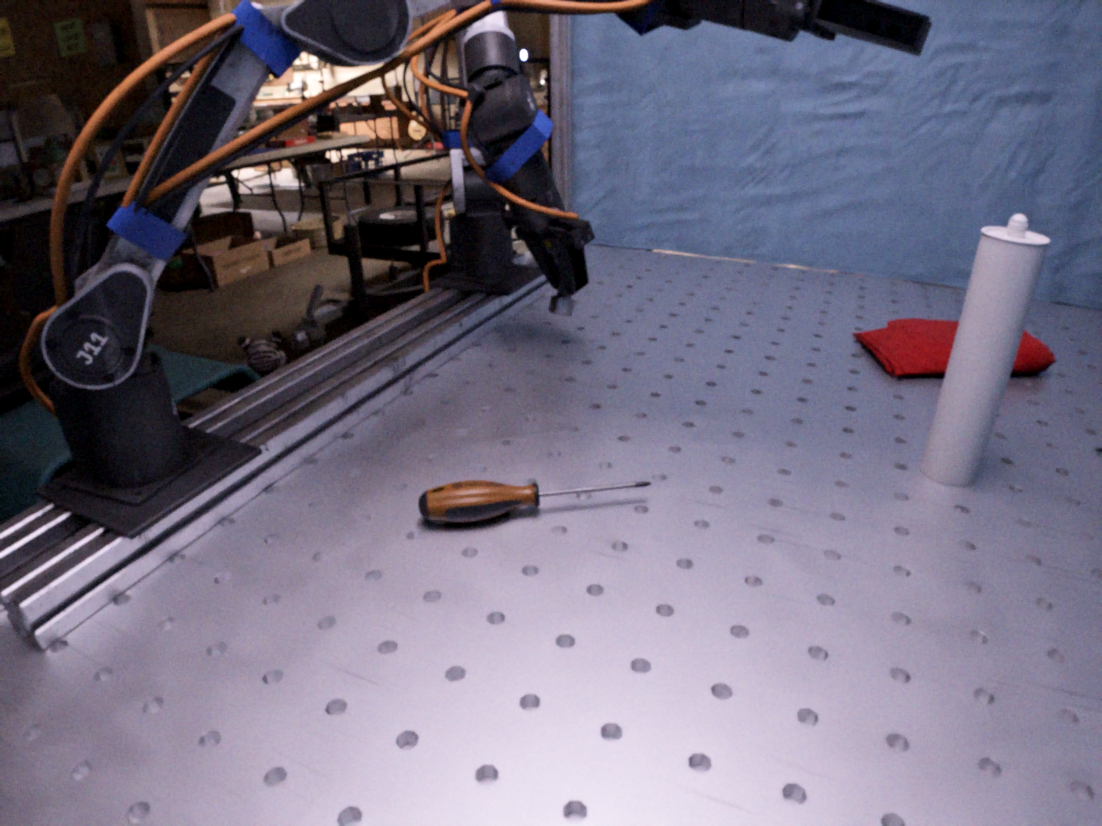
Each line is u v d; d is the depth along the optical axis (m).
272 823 0.309
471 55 0.672
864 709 0.363
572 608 0.442
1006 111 0.916
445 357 0.798
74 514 0.475
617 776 0.334
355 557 0.490
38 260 1.482
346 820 0.322
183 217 0.429
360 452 0.623
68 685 0.379
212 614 0.437
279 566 0.481
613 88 1.153
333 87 0.428
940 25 0.902
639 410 0.689
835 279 1.093
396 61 0.437
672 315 0.948
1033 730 0.341
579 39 1.133
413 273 2.830
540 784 0.330
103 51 5.269
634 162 1.198
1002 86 0.905
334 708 0.381
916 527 0.508
